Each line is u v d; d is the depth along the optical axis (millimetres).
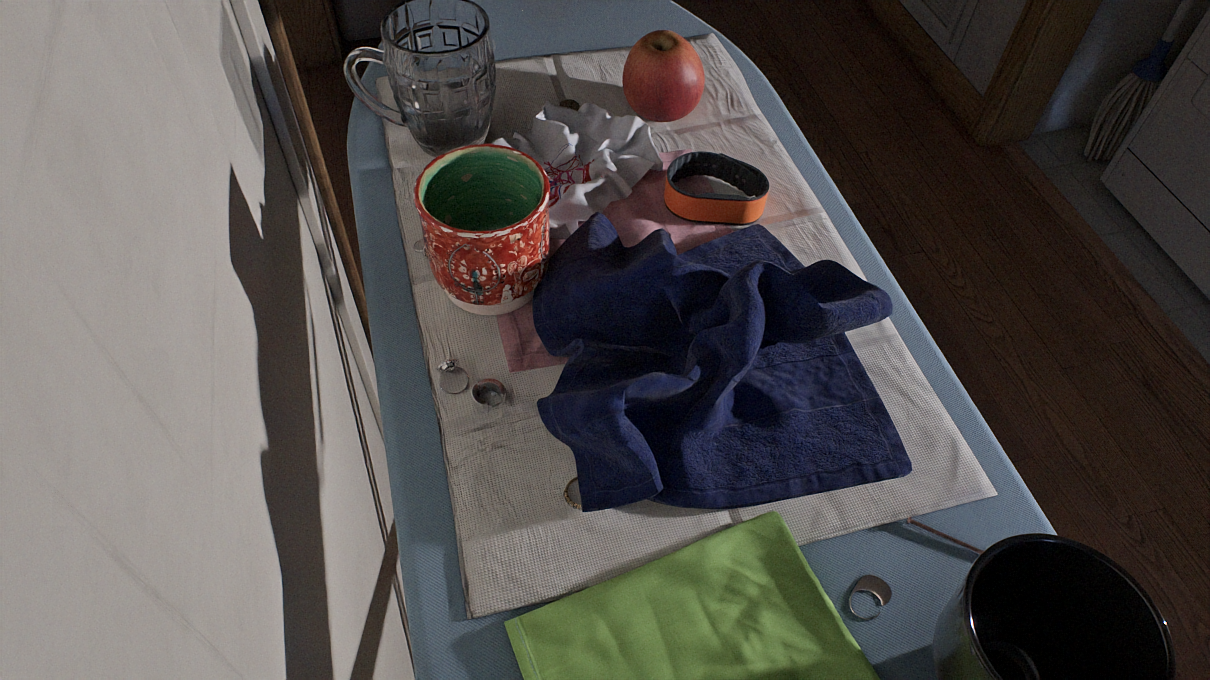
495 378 552
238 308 507
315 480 643
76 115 314
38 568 226
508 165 565
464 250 522
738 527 485
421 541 484
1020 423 1585
